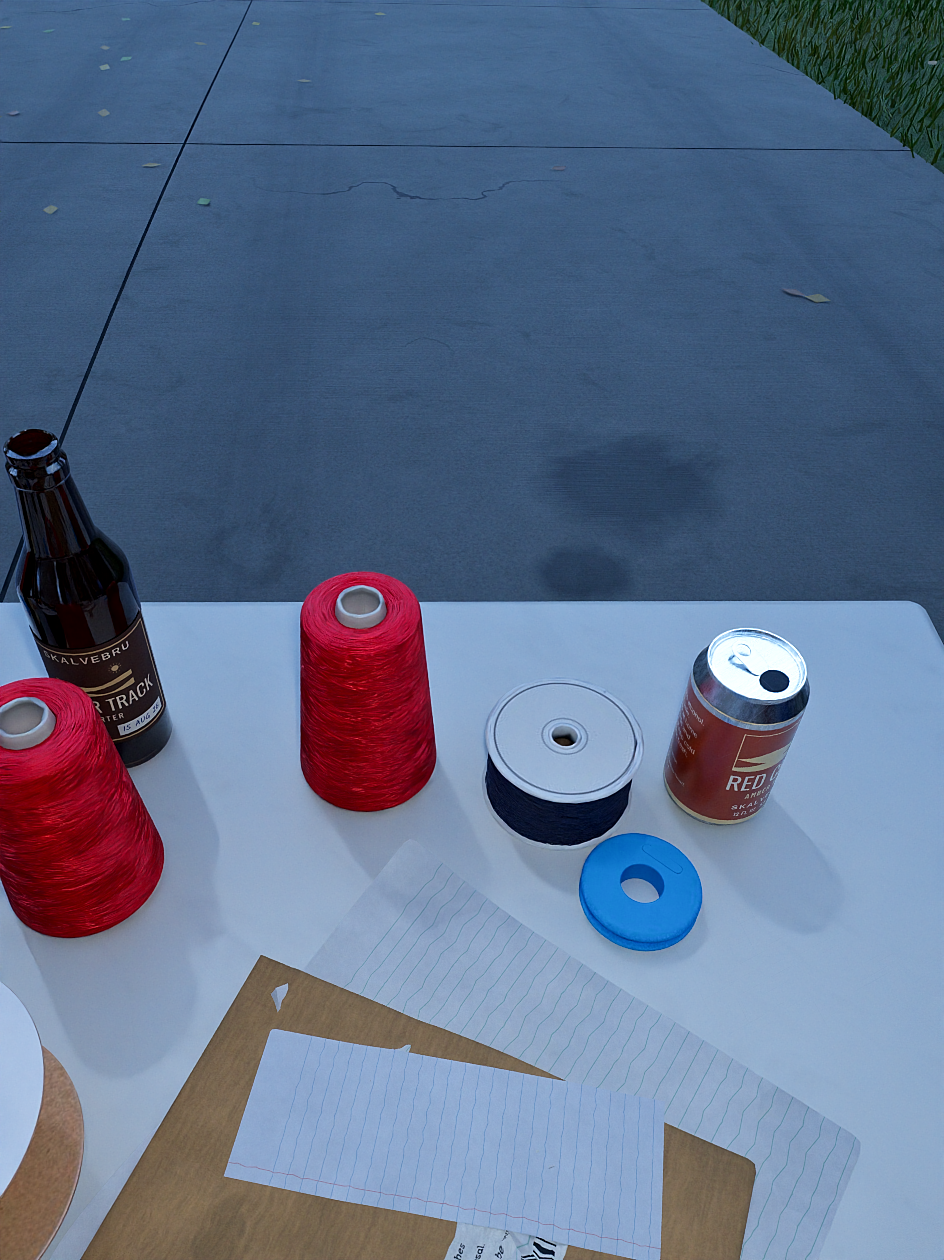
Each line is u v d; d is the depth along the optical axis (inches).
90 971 21.56
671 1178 18.95
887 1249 18.40
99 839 20.31
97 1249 17.83
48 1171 18.61
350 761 23.09
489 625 29.35
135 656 23.09
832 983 21.97
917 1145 19.68
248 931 22.34
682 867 23.12
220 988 21.40
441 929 22.51
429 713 23.86
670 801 25.20
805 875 23.85
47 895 20.67
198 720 26.48
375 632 21.20
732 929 22.79
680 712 23.53
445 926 22.56
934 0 251.38
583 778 23.08
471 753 26.04
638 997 21.59
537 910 22.95
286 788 25.06
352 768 23.25
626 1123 19.57
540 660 28.44
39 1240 17.82
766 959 22.31
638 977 21.91
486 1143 19.16
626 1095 19.95
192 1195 18.48
